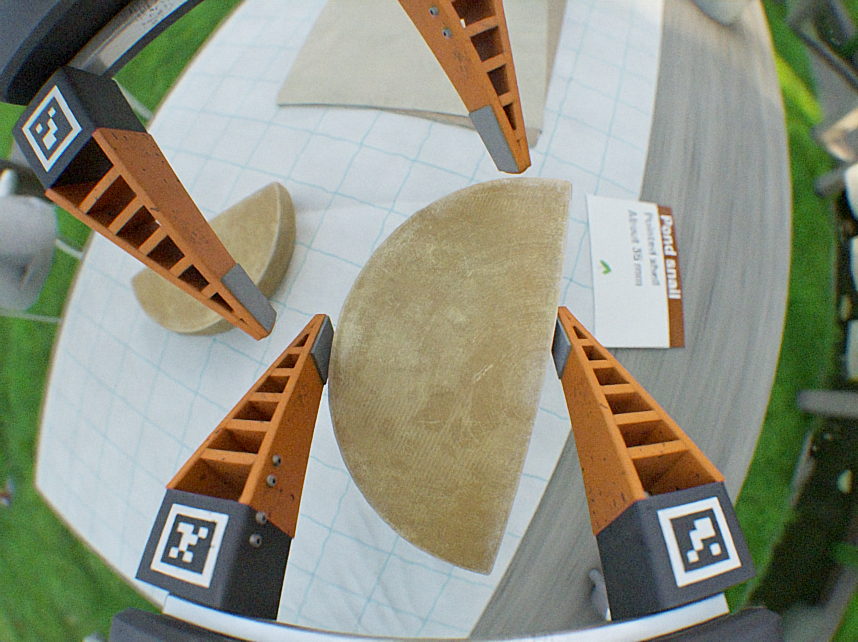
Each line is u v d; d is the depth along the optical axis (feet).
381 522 0.674
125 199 0.246
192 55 3.740
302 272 0.740
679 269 0.706
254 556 0.193
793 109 3.193
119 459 0.708
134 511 0.690
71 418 0.726
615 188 0.736
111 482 0.701
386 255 0.361
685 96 0.767
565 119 0.761
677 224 0.724
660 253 0.711
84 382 0.736
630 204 0.724
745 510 2.775
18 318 3.291
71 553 2.964
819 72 3.496
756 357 0.678
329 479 0.688
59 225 3.394
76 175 0.198
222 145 0.792
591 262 0.714
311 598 0.655
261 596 0.189
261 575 0.196
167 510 0.191
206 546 0.174
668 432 0.231
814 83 3.428
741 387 0.672
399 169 0.759
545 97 0.763
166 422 0.714
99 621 2.765
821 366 2.960
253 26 0.850
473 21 0.251
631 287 0.704
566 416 0.685
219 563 0.167
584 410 0.286
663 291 0.702
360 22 0.813
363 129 0.776
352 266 0.737
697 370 0.684
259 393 0.286
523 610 0.638
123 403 0.724
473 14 0.245
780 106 0.760
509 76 0.244
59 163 0.172
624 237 0.716
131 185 0.203
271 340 0.726
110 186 0.199
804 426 2.824
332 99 0.780
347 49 0.800
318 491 0.686
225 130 0.798
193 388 0.721
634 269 0.708
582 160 0.747
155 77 3.770
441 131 0.767
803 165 3.137
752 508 2.798
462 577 0.653
